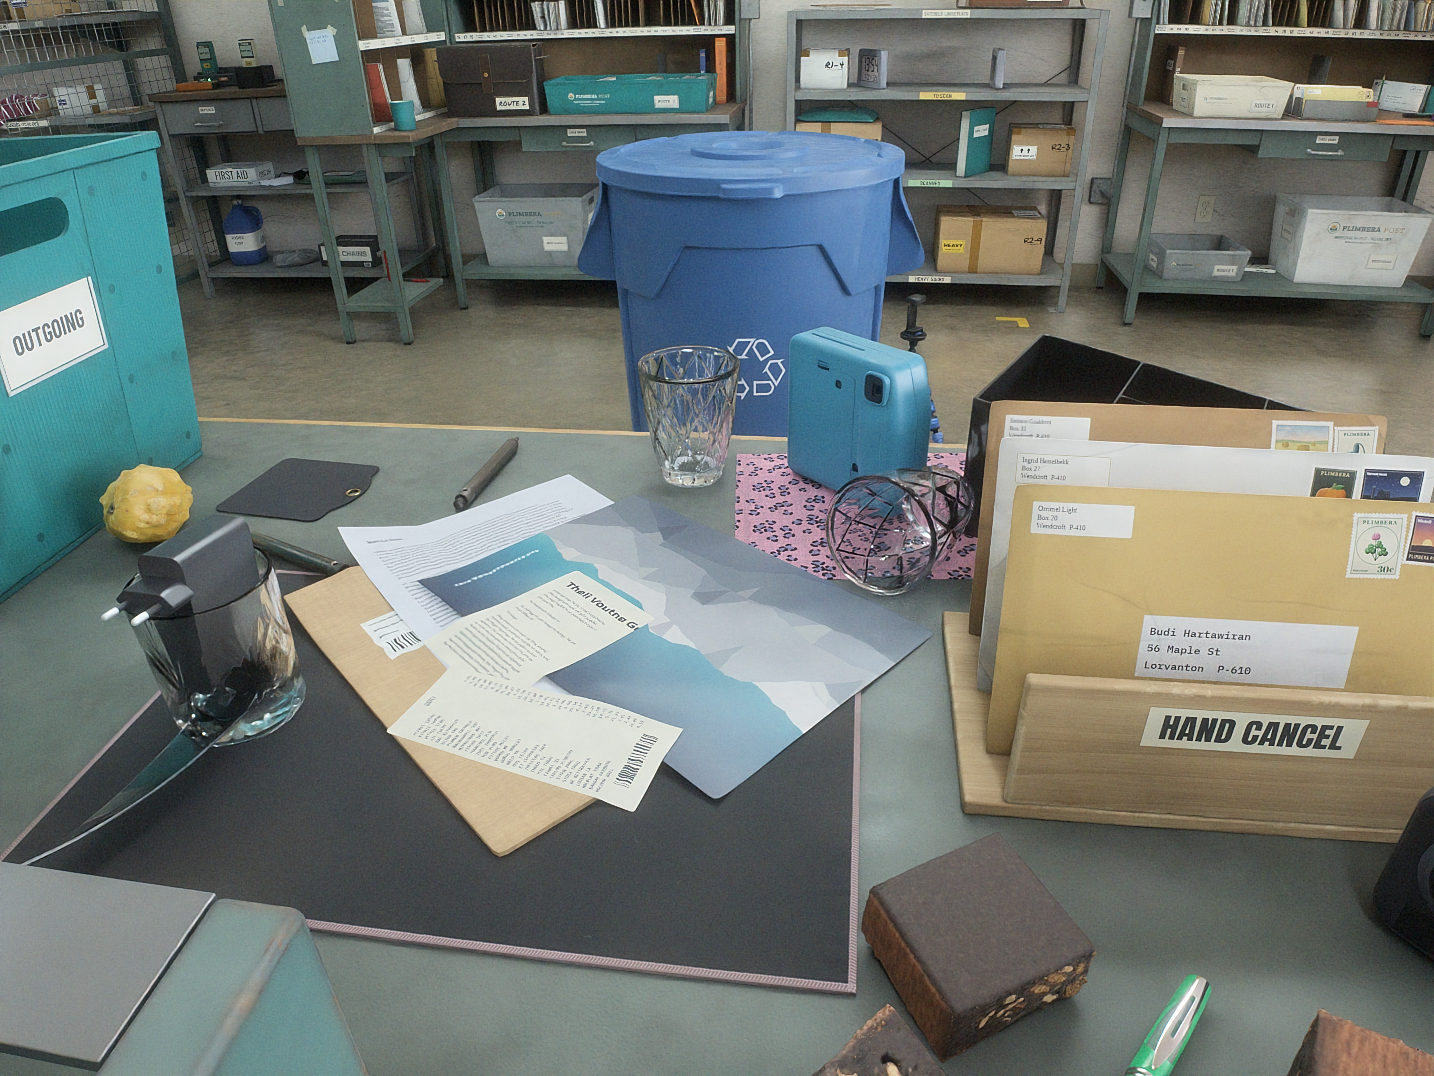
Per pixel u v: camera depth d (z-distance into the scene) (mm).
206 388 3309
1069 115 3825
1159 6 3402
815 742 531
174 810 493
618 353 3505
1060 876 448
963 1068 368
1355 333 3579
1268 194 3877
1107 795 464
